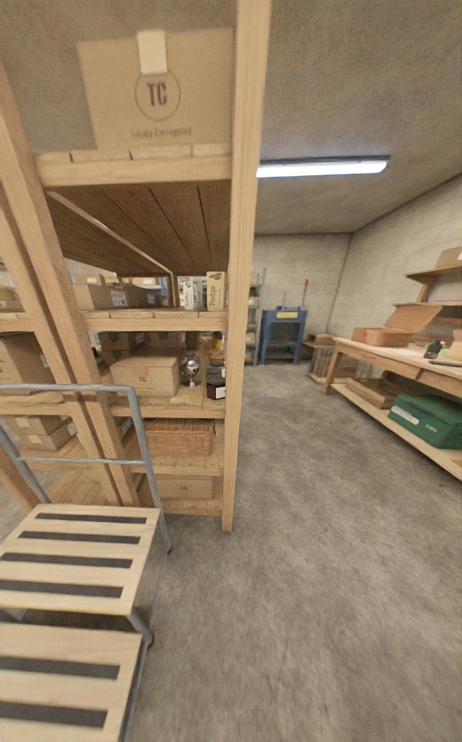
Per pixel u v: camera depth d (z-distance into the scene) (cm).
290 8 68.2
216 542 85.3
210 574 75.2
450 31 74.3
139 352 82.4
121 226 67.5
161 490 91.5
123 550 54.7
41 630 51.5
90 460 57.7
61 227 67.9
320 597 69.0
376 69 86.1
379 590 70.6
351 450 138.3
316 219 237.6
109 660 47.0
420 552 81.3
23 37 75.0
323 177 159.1
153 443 77.8
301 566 77.3
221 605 67.4
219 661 56.8
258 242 292.6
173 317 49.8
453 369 102.3
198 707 50.3
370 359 155.7
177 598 69.1
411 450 137.9
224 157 35.8
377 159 137.0
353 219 238.4
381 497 104.6
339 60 82.8
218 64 34.5
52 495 96.7
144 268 143.7
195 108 37.0
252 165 32.9
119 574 49.8
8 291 63.8
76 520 62.4
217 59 34.2
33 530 59.7
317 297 323.6
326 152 133.0
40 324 47.7
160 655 57.8
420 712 49.5
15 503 102.8
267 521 93.4
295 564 77.9
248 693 52.1
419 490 108.3
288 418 177.8
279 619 64.3
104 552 54.3
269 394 225.7
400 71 86.9
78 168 37.5
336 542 85.0
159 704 50.7
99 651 48.3
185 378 86.4
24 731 39.2
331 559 79.3
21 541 57.0
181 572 75.8
